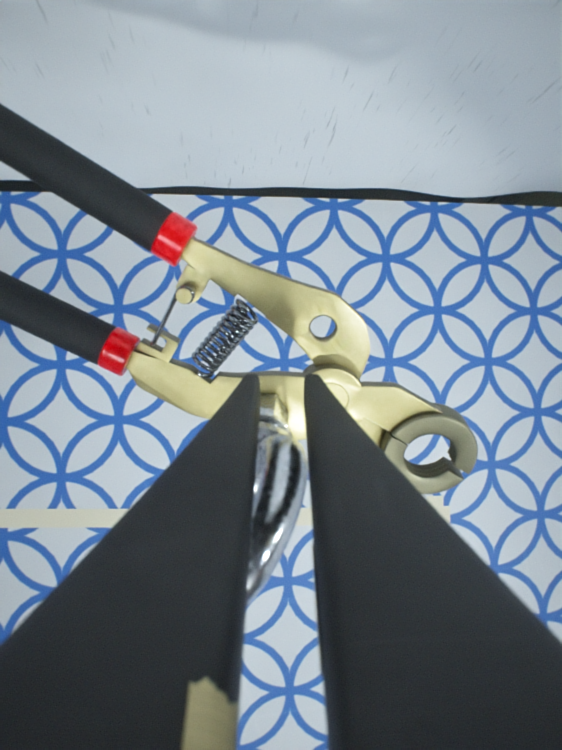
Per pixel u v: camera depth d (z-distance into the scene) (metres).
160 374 0.163
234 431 0.096
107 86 0.301
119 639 0.056
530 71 0.296
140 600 0.060
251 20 0.252
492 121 0.350
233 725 0.051
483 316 0.470
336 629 0.059
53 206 0.434
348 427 0.097
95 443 0.429
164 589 0.062
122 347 0.155
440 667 0.052
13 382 0.424
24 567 0.418
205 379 0.163
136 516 0.074
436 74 0.303
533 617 0.059
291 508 0.099
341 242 0.459
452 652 0.054
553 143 0.378
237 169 0.415
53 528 0.422
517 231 0.478
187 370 0.161
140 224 0.142
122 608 0.059
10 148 0.134
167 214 0.144
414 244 0.466
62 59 0.277
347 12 0.251
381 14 0.253
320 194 0.737
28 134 0.135
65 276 0.432
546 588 0.465
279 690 0.436
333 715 0.052
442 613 0.058
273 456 0.108
